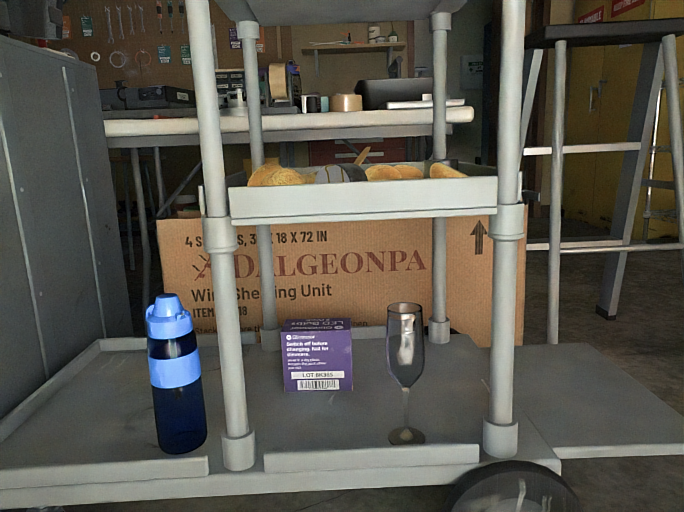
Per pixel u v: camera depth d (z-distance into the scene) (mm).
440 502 933
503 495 710
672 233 3056
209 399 954
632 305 1930
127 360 1149
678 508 902
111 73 3678
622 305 1934
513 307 708
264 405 923
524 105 1434
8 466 732
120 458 786
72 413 928
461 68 6695
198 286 1332
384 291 1344
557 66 1300
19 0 1354
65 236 1213
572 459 1041
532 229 3530
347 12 978
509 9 626
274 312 1157
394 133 1548
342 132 1544
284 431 837
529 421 838
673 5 2782
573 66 3657
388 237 1311
